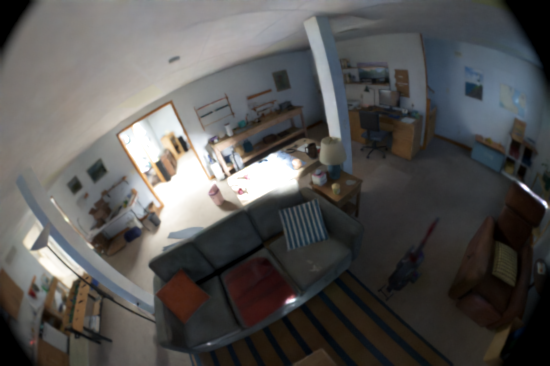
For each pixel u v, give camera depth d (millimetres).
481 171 1459
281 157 2353
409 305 957
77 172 2352
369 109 3048
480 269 450
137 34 450
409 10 615
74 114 671
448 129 2302
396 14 801
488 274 405
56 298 1164
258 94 3890
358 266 1530
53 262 1955
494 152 1161
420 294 974
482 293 367
